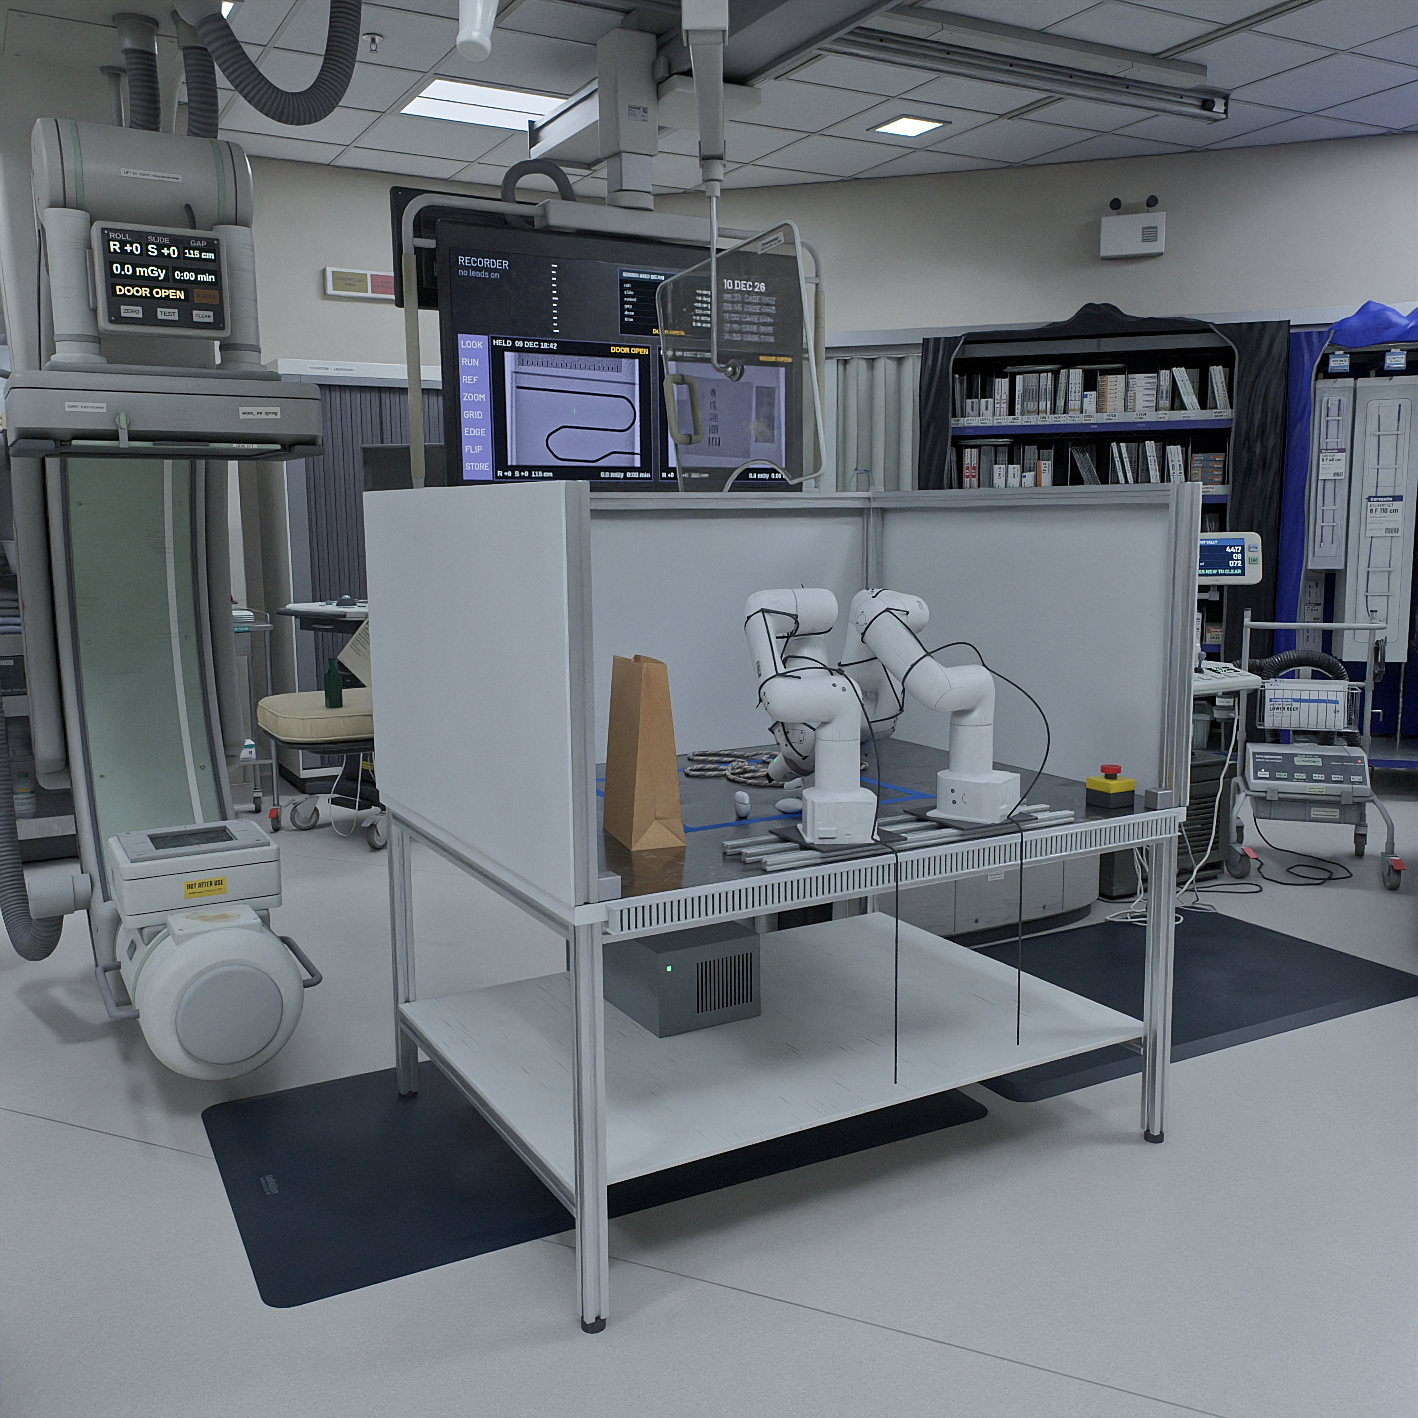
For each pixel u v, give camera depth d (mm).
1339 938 4137
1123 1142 2819
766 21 3902
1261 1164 2727
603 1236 2168
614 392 4443
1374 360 6152
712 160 3687
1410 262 6402
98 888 3489
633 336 4455
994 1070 2616
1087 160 6697
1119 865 4514
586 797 2055
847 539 3516
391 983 3801
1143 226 6610
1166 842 2722
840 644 3544
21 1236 2506
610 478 4471
